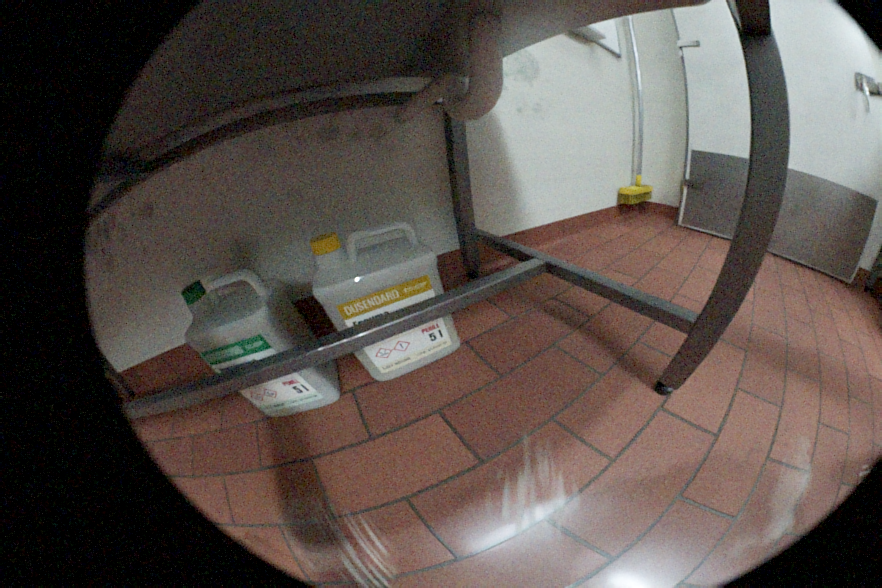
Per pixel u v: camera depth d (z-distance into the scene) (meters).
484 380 0.348
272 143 0.260
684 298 0.518
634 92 0.908
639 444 0.211
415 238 0.341
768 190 0.123
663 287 0.575
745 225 0.151
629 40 0.741
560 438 0.241
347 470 0.157
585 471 0.187
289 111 0.238
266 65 0.093
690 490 0.116
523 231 0.773
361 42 0.140
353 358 0.372
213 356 0.122
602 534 0.090
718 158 0.778
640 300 0.280
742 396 0.228
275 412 0.192
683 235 0.954
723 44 0.431
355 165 0.397
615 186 1.052
